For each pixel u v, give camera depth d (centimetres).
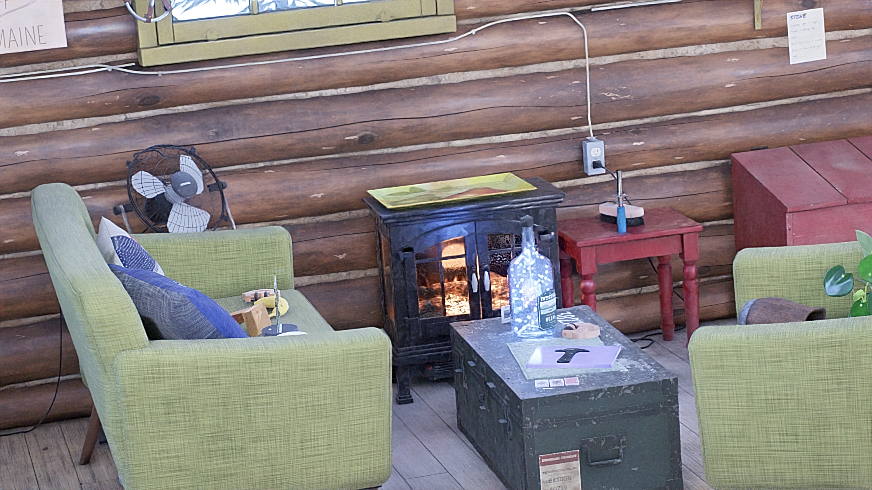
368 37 632.5
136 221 629.4
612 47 661.1
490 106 652.0
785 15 673.3
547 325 569.7
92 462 594.7
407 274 617.2
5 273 622.7
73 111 618.0
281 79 632.8
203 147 629.9
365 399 476.7
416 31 636.3
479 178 646.0
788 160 667.3
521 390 523.7
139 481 468.4
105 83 618.0
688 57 671.3
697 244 640.0
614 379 527.3
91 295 457.9
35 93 613.1
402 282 619.3
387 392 478.2
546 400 517.7
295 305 570.4
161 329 481.7
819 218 641.4
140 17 604.9
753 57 676.3
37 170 618.2
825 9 676.7
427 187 641.2
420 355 623.7
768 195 649.0
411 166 649.9
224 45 620.8
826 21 678.3
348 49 637.3
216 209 635.2
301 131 637.1
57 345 630.1
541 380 530.1
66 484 577.4
